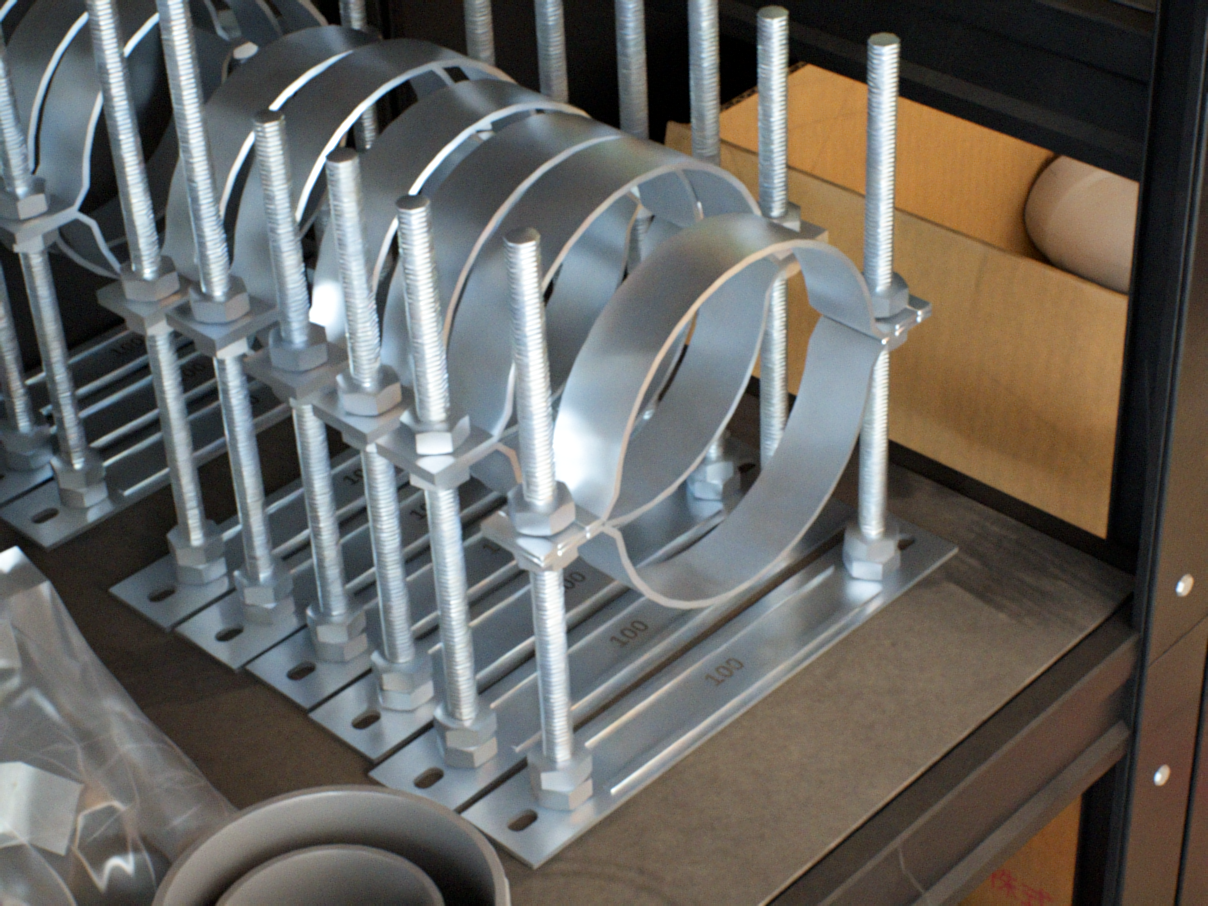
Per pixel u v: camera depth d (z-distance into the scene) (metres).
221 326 0.752
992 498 0.869
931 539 0.845
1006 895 1.125
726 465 0.862
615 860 0.727
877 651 0.801
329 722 0.780
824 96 1.119
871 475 0.808
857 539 0.820
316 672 0.800
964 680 0.787
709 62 0.775
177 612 0.830
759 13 0.740
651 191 0.795
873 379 0.787
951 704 0.778
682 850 0.729
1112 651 0.797
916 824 0.736
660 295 0.687
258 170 0.762
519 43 1.103
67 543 0.869
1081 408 0.941
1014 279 0.942
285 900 0.691
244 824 0.685
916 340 0.987
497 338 0.693
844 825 0.735
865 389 0.766
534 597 0.702
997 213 1.279
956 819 0.754
